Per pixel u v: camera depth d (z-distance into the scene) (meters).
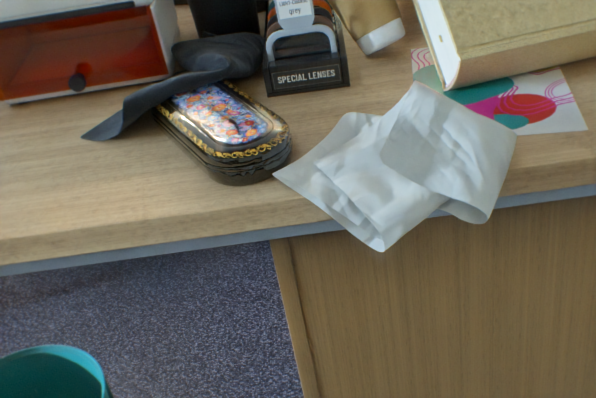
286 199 0.515
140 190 0.551
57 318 1.557
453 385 0.821
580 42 0.579
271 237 0.583
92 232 0.523
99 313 1.551
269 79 0.642
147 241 0.531
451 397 0.833
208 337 1.446
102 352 1.452
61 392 1.142
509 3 0.573
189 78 0.606
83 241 0.528
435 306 0.749
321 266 0.710
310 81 0.643
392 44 0.713
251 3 0.723
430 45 0.621
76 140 0.635
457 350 0.788
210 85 0.620
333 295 0.733
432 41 0.621
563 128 0.541
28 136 0.654
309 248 0.696
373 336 0.770
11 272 0.591
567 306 0.758
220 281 1.584
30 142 0.644
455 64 0.580
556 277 0.733
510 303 0.751
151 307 1.544
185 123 0.571
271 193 0.523
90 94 0.713
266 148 0.525
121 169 0.582
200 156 0.541
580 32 0.569
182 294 1.566
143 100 0.595
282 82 0.643
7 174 0.601
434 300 0.744
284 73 0.638
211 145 0.536
